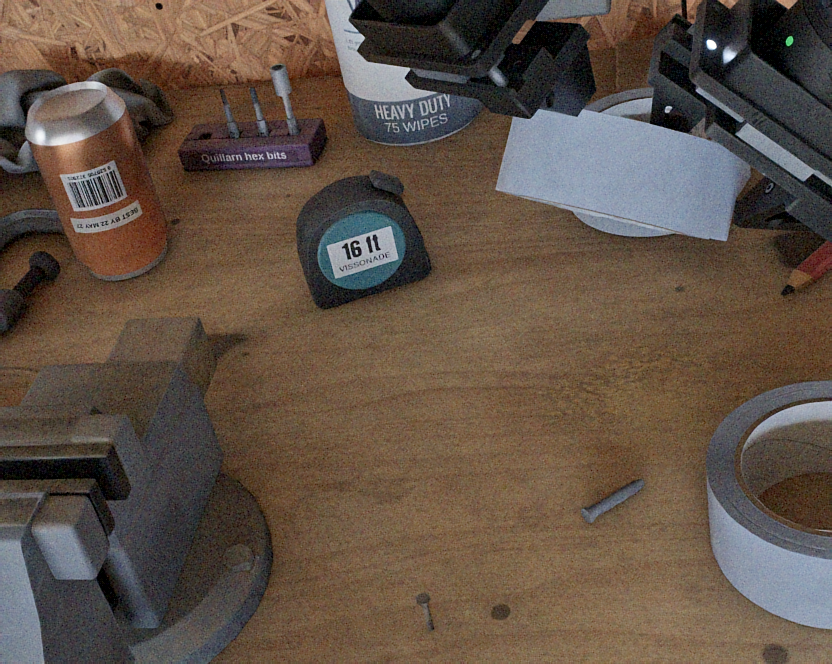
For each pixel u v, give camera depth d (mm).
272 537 644
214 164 955
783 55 562
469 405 697
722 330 709
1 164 971
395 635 581
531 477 645
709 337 706
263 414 723
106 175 810
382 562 618
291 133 942
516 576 596
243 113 1028
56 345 815
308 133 938
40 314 847
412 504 645
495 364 721
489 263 800
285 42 1050
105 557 502
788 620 549
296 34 1044
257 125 947
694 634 552
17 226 919
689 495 616
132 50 1076
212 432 654
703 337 707
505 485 644
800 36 555
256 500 668
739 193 808
